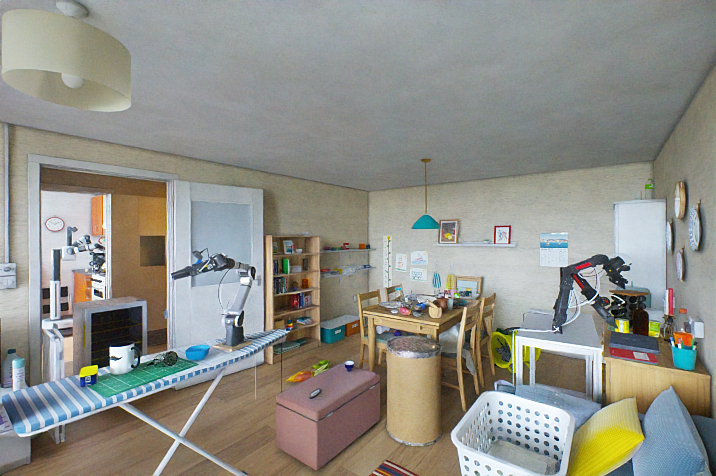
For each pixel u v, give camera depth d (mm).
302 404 2126
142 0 1125
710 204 1616
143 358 1580
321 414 2059
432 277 5100
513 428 1594
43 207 5580
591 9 1177
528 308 4285
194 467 2107
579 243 3947
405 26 1269
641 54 1471
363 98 1929
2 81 1704
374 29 1287
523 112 2156
